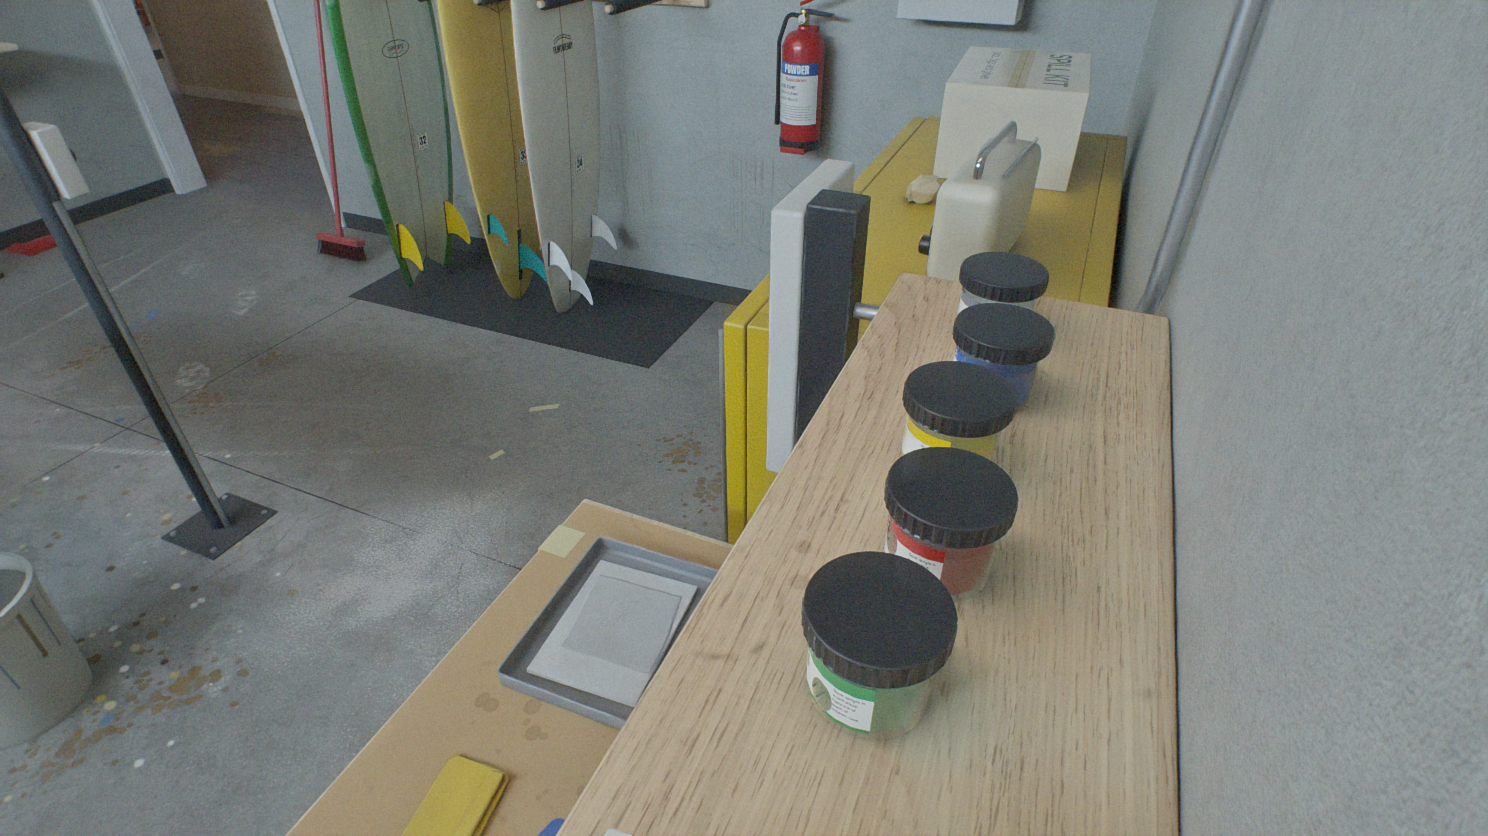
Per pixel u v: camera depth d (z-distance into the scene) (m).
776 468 0.909
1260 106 0.479
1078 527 0.425
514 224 3.258
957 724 0.329
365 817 0.721
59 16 3.996
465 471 2.532
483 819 0.714
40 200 1.731
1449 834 0.147
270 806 1.641
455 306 3.453
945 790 0.306
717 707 0.336
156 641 1.989
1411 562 0.183
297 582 2.148
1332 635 0.213
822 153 2.932
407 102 3.192
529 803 0.731
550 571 0.967
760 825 0.295
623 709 0.807
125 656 1.953
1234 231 0.464
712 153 3.114
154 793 1.666
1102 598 0.384
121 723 1.801
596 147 3.153
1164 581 0.393
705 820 0.297
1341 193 0.294
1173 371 0.549
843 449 0.481
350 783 0.748
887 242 1.236
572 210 3.138
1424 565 0.177
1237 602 0.297
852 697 0.309
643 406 2.823
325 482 2.492
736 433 1.137
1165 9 1.764
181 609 2.074
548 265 3.121
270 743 1.758
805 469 0.466
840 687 0.310
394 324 3.332
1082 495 0.446
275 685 1.881
